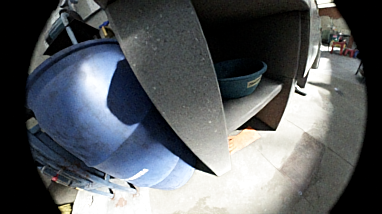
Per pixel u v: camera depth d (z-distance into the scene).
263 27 0.254
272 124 0.500
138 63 0.073
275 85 0.320
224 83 0.293
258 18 0.242
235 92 0.313
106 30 0.240
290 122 0.469
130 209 0.299
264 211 0.179
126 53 0.065
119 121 0.173
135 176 0.213
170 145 0.338
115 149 0.157
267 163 0.364
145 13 0.051
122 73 0.187
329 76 0.476
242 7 0.137
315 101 0.435
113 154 0.154
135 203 0.343
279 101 0.385
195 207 0.304
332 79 0.419
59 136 0.063
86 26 0.160
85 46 0.088
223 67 0.506
